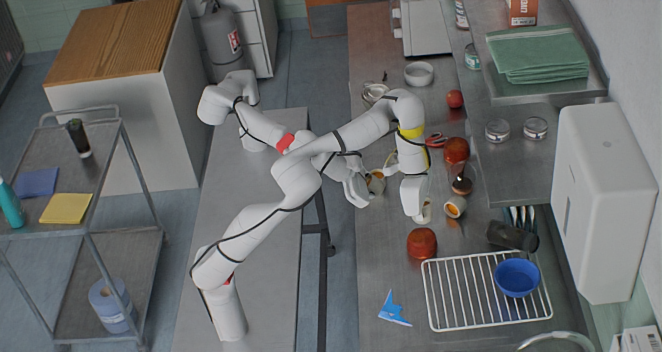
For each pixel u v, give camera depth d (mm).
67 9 5024
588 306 1909
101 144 3050
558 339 1550
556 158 1620
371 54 3124
